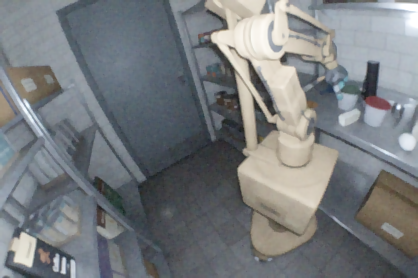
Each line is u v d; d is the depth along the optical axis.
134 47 1.386
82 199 0.664
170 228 1.428
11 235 0.456
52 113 1.233
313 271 0.819
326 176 0.530
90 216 0.568
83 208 0.613
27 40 0.868
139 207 1.546
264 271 0.939
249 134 0.699
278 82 0.401
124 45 1.333
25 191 0.696
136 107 1.645
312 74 1.135
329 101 0.844
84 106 1.324
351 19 0.670
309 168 0.586
